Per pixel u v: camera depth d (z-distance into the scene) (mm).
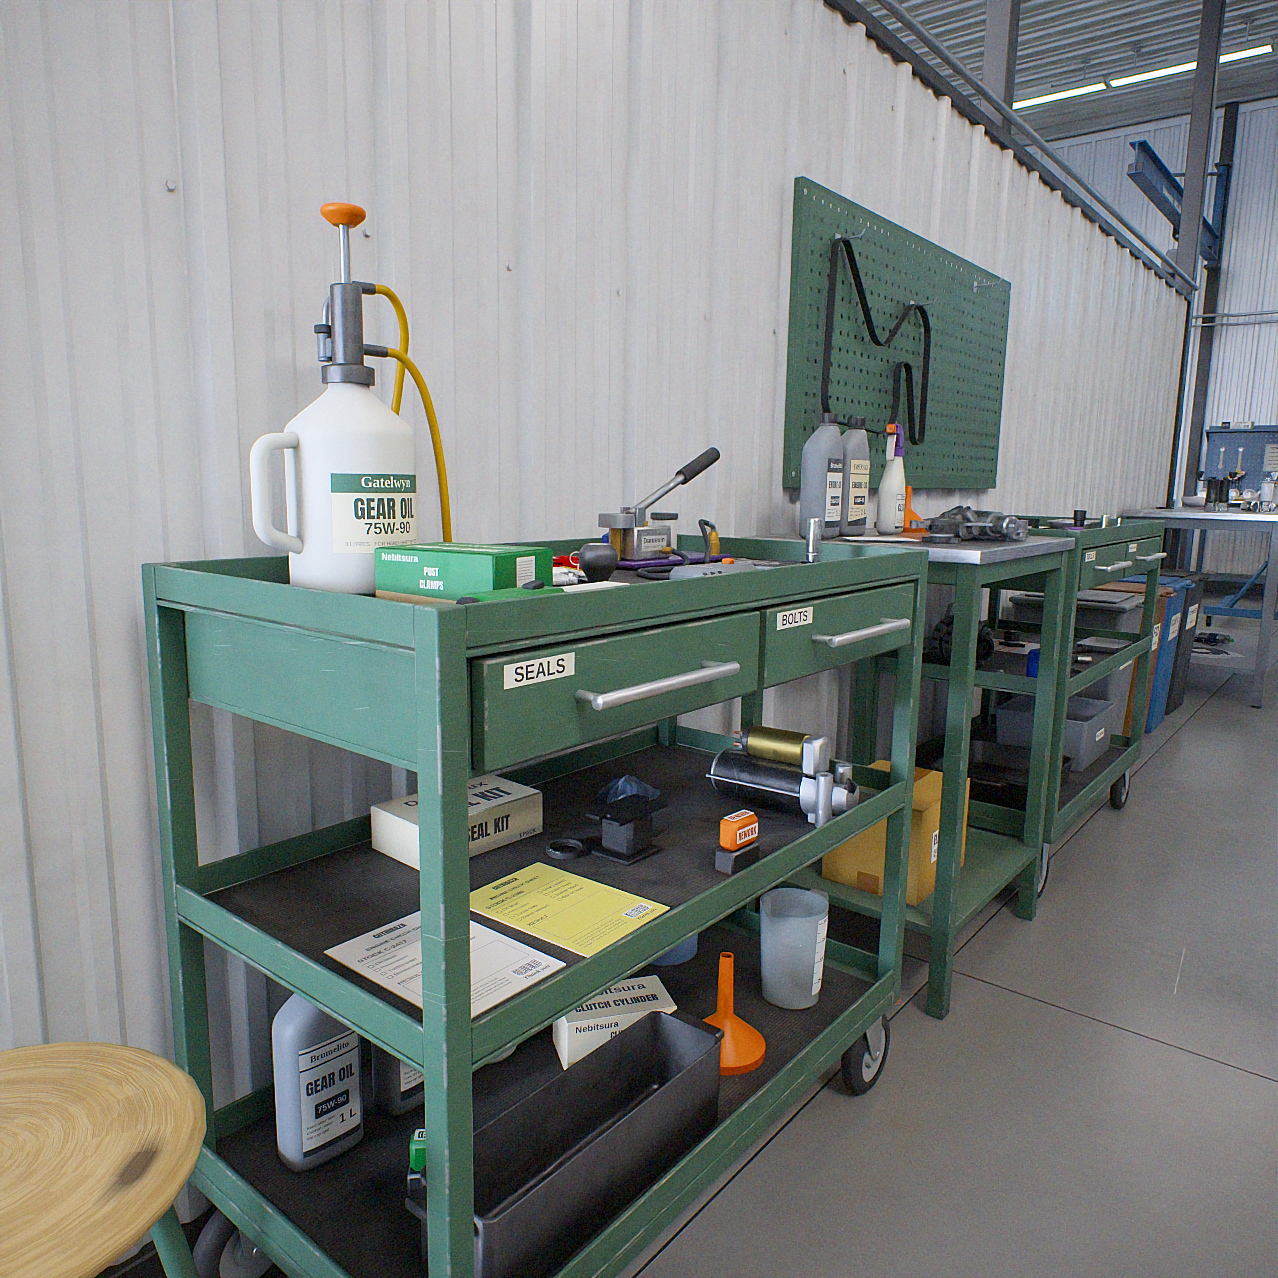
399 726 816
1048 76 8224
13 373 977
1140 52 7705
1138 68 7604
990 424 3072
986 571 1727
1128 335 4472
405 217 1297
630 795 1310
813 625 1187
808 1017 1459
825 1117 1532
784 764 1423
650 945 991
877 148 2357
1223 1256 1268
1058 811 2398
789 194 2051
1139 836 2785
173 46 1060
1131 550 2554
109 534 1067
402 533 1056
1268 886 2449
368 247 1281
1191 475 9224
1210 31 5199
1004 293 3035
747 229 1951
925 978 1967
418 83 1312
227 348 1126
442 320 1381
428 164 1340
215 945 1224
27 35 947
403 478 1050
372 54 1251
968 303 2814
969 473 2977
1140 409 4806
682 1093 1137
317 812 1320
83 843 1077
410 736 808
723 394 1929
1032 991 1923
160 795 1064
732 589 1035
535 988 863
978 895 1948
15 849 1011
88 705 1064
